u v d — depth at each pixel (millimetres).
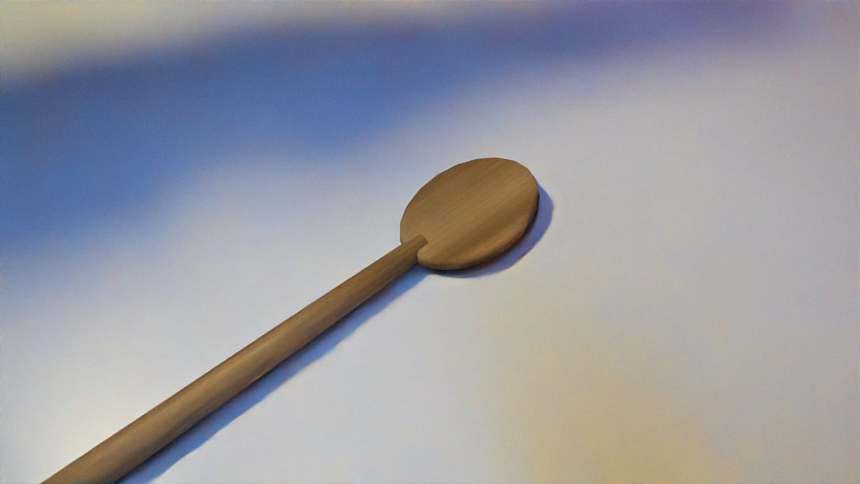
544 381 203
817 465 189
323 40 305
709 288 225
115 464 172
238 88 283
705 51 307
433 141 266
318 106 277
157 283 221
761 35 315
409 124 272
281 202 244
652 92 288
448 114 276
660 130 273
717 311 220
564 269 229
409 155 261
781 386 204
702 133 273
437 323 214
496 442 191
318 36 307
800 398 201
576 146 266
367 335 211
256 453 187
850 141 272
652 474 186
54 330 210
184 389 186
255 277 224
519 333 213
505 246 223
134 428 177
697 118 278
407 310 217
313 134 267
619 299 222
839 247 238
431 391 200
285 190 248
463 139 267
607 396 200
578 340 212
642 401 199
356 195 247
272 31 308
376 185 251
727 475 186
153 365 203
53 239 232
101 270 224
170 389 198
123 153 258
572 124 274
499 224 226
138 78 286
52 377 200
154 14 315
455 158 260
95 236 233
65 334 209
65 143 261
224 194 246
